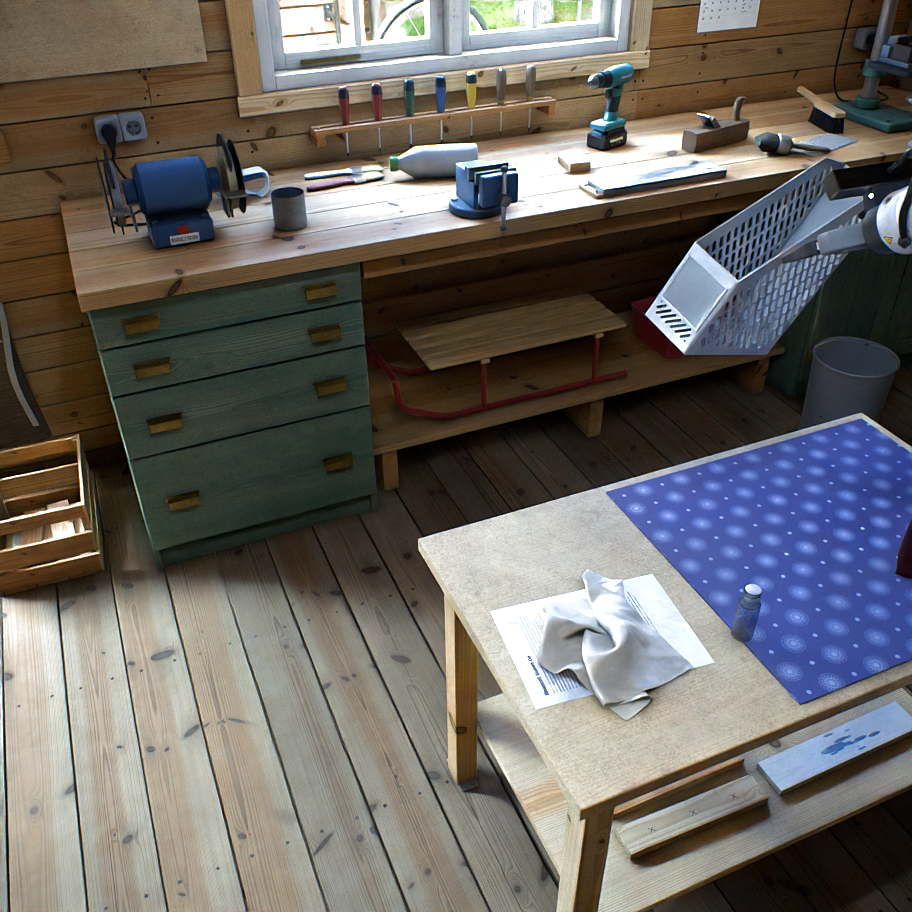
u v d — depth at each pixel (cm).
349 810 193.2
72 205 245.7
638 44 289.6
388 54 267.4
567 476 288.7
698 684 136.3
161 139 250.5
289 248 218.9
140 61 236.8
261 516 257.3
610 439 305.1
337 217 235.1
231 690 220.2
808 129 293.4
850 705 134.6
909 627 144.7
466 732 188.4
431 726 210.7
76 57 230.5
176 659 228.5
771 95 322.2
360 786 199.3
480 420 282.1
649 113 306.7
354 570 254.4
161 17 233.2
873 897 175.8
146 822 191.5
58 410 281.2
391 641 232.5
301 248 218.7
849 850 183.9
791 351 317.9
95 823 191.4
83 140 242.9
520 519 168.6
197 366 224.7
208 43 242.1
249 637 234.2
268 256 215.1
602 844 134.9
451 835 188.1
